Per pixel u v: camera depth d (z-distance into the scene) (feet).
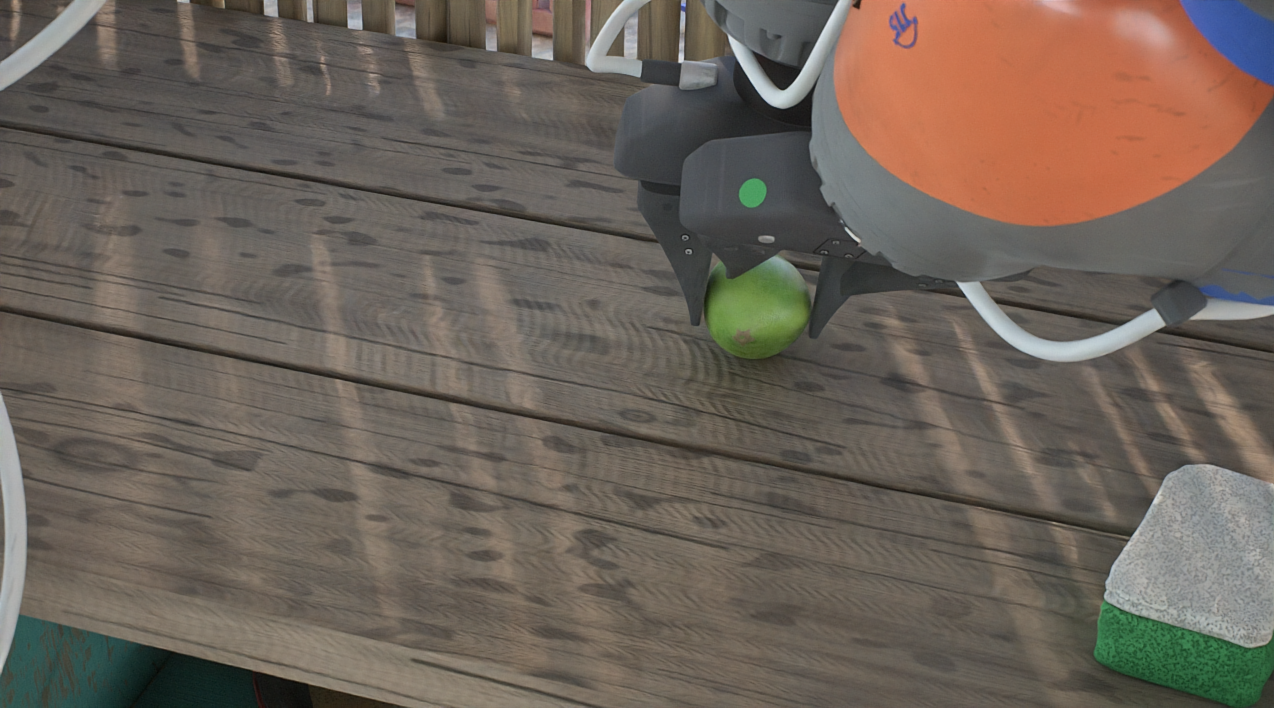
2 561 3.032
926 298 3.597
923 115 2.280
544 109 4.091
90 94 4.107
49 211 3.764
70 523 3.080
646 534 3.089
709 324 3.404
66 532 3.063
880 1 2.272
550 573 3.016
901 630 2.935
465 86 4.159
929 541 3.088
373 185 3.858
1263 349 3.513
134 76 4.168
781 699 2.823
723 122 3.128
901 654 2.897
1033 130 2.198
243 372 3.386
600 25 4.229
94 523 3.081
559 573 3.016
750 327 3.348
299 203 3.801
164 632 3.004
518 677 2.858
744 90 3.102
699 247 3.291
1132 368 3.446
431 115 4.064
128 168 3.887
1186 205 2.257
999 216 2.328
